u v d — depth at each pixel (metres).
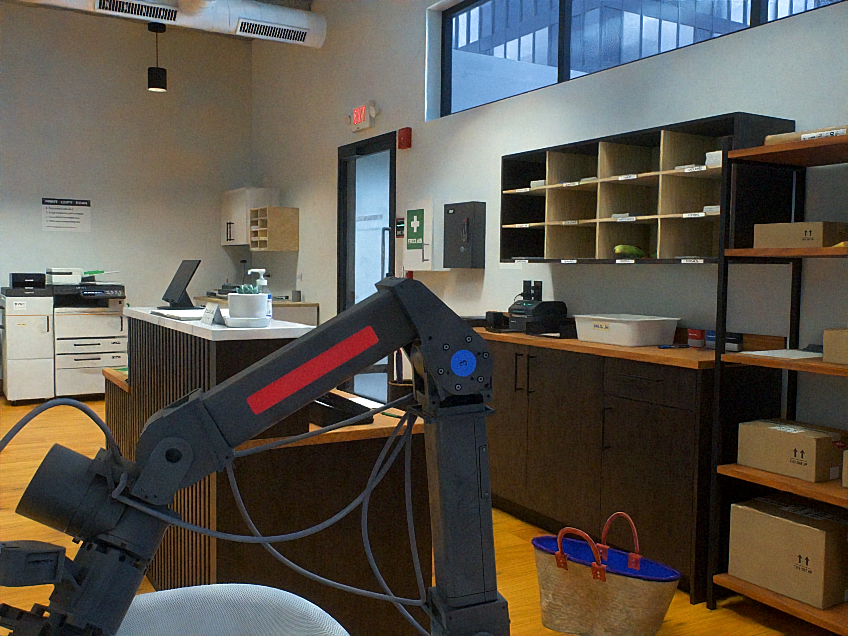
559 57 4.494
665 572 2.694
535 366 3.759
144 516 0.669
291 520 2.324
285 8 6.017
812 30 3.061
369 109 6.083
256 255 8.491
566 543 2.956
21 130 7.436
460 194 5.148
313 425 2.470
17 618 0.672
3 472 4.755
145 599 1.045
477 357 0.713
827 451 2.716
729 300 3.407
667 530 3.091
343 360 0.701
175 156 8.145
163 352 2.728
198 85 8.220
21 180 7.459
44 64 7.500
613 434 3.330
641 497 3.203
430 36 5.489
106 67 7.771
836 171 2.990
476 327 4.442
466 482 0.734
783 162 2.939
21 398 6.927
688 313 3.596
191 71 8.176
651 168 3.749
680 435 3.027
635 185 3.704
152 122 8.014
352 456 2.411
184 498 2.522
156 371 2.809
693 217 3.239
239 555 2.251
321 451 2.359
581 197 4.014
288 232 7.417
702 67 3.504
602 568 2.563
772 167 2.966
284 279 7.813
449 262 5.087
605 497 3.378
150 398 2.894
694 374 2.965
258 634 1.079
